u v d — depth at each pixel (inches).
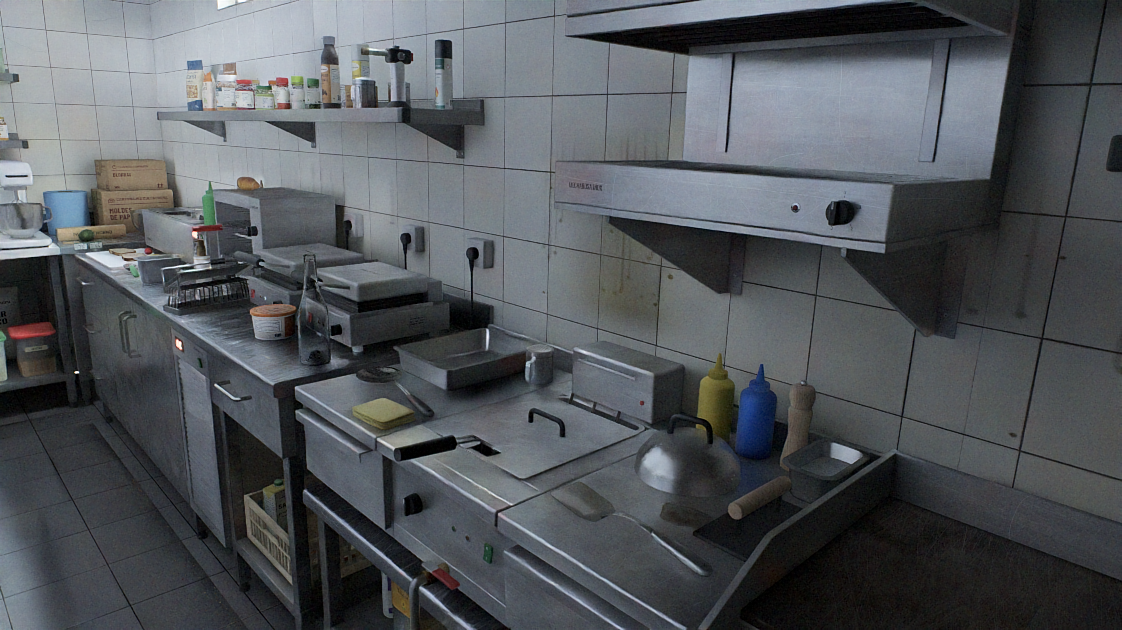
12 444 133.36
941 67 44.48
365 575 84.63
